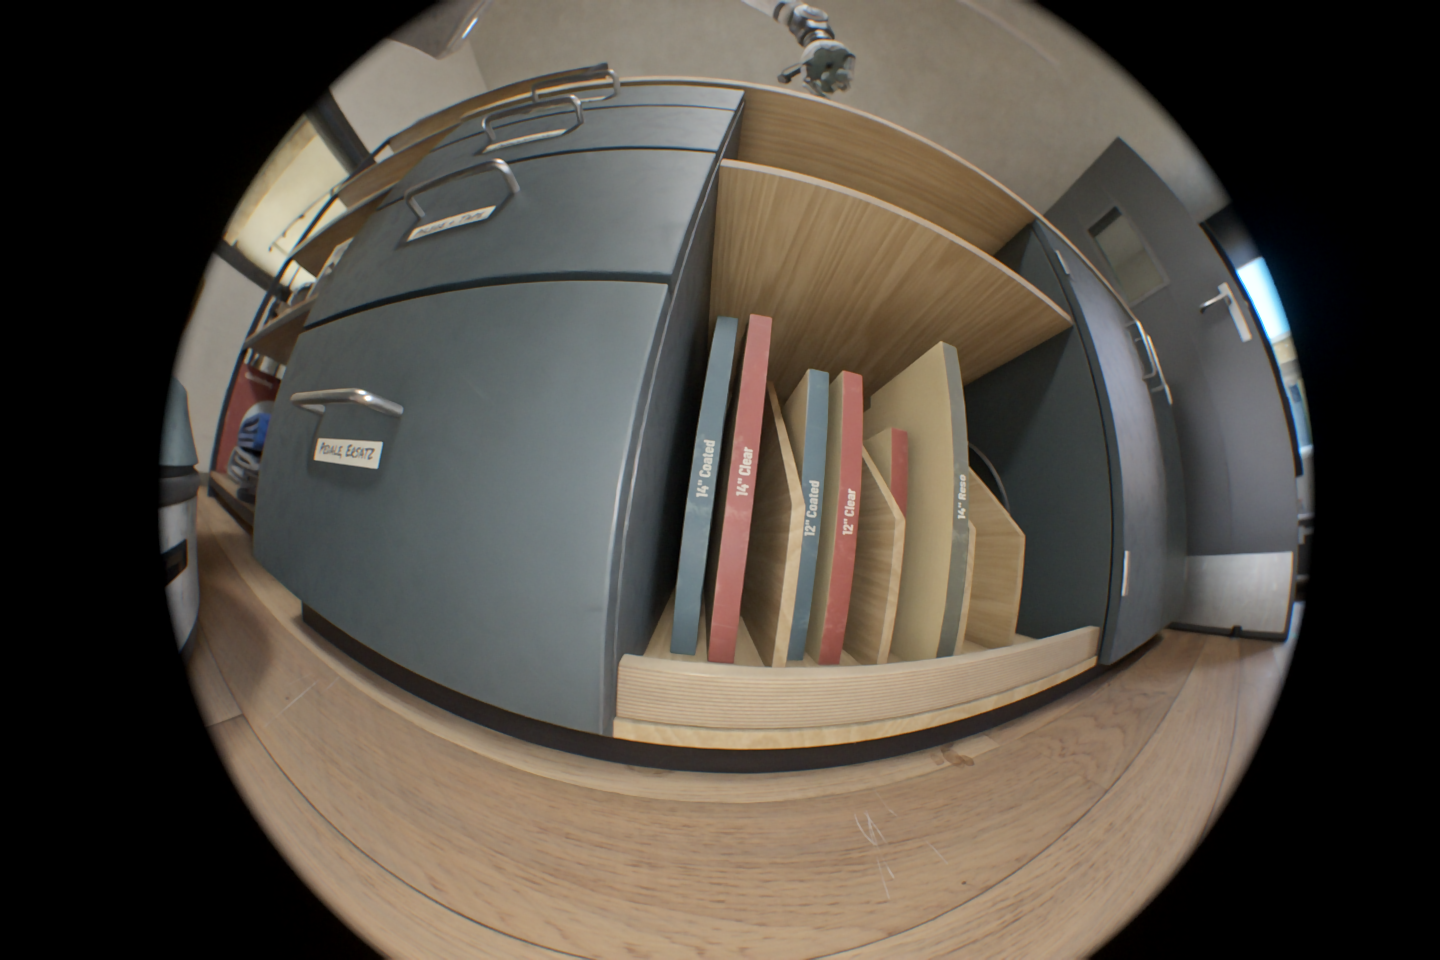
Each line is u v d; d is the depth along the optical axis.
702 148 0.187
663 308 0.166
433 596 0.127
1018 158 0.917
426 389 0.137
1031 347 0.359
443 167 0.153
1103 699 0.214
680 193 0.175
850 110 0.230
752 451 0.290
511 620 0.133
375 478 0.126
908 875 0.092
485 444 0.140
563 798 0.142
